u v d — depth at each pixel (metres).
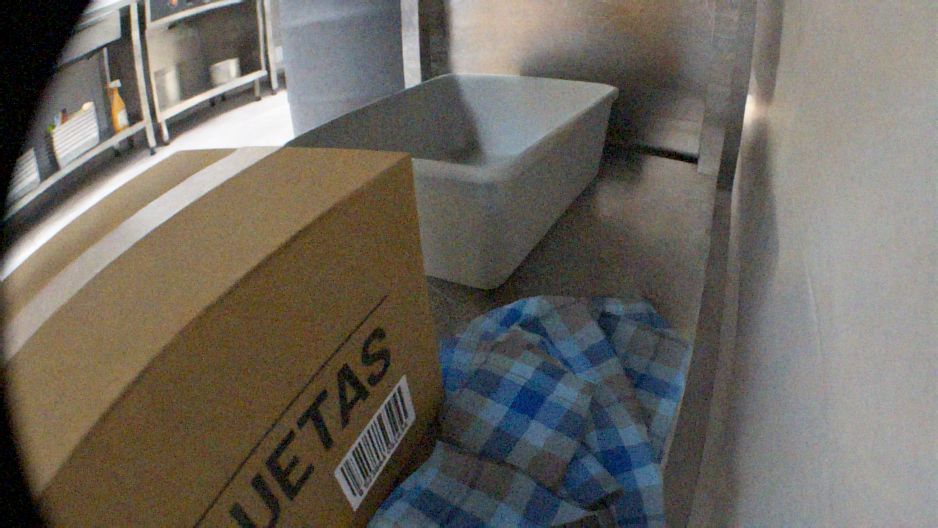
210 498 0.156
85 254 0.185
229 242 0.186
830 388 0.230
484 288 0.500
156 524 0.126
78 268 0.173
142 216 0.217
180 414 0.140
